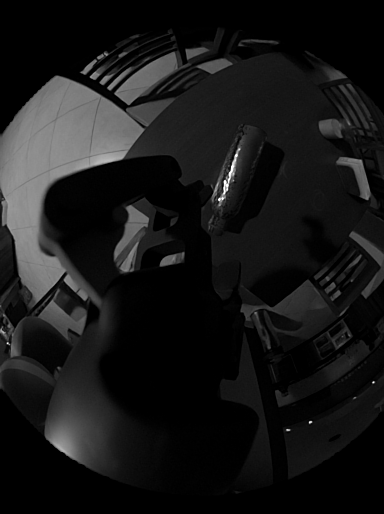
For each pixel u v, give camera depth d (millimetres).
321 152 250
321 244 430
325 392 1675
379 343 1205
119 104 282
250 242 415
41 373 61
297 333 2509
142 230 1051
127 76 154
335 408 968
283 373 2736
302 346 2929
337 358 2153
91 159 747
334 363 2137
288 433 1161
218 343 58
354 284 485
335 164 261
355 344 1933
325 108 141
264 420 706
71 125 486
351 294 482
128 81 375
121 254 726
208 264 55
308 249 439
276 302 582
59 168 695
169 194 60
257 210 362
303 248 435
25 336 104
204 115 222
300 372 2407
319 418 1021
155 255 68
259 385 1075
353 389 1048
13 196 580
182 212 59
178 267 52
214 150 276
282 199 344
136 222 1095
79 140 613
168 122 228
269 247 427
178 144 263
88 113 478
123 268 1329
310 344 2766
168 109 206
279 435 519
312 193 328
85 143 649
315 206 351
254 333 1781
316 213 364
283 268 477
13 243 929
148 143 254
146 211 349
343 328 2269
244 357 1453
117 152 766
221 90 176
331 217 369
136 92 477
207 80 154
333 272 1571
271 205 354
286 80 114
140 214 1062
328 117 162
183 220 57
